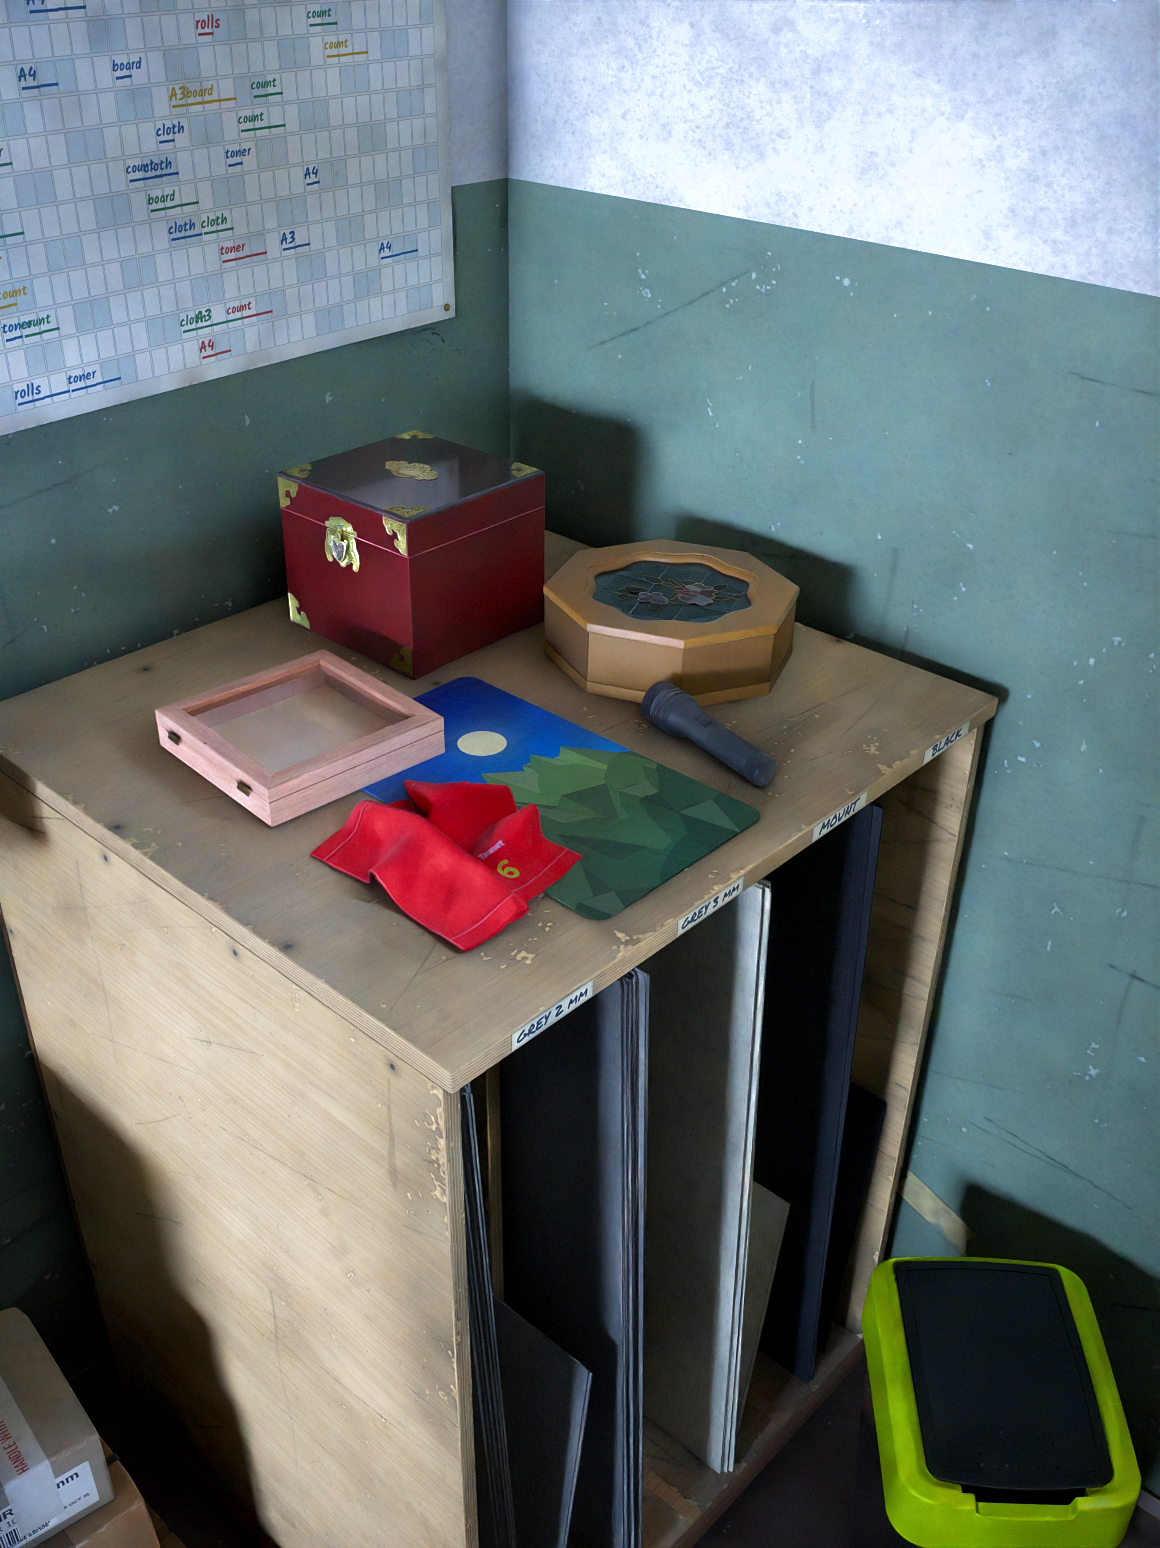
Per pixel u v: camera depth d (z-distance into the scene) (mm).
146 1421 2008
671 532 1826
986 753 1627
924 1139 1927
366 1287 1295
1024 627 1533
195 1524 1898
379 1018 1093
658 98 1591
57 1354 1958
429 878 1224
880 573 1633
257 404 1636
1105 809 1549
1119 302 1332
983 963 1744
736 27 1492
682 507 1798
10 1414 1501
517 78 1715
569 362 1834
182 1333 1728
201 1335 1680
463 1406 1267
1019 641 1544
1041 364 1408
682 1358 1841
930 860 1676
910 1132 1940
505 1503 1434
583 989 1136
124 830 1303
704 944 1440
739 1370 1781
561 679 1567
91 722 1470
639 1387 1574
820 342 1571
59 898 1450
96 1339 2006
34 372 1420
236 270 1548
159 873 1259
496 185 1777
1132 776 1511
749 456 1697
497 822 1290
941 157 1396
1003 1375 1595
